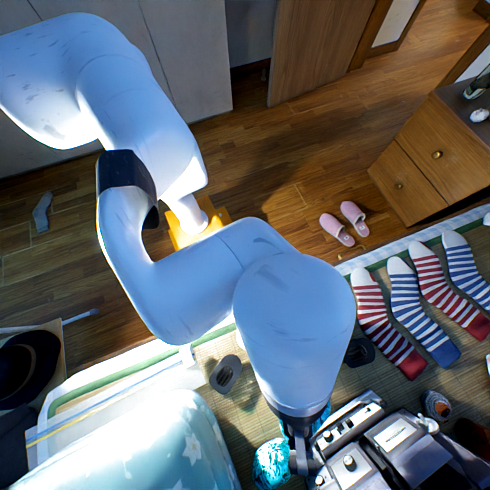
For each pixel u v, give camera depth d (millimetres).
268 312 95
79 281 1074
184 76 1099
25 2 712
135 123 152
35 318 1015
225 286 139
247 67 1530
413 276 549
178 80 1105
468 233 598
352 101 1484
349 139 1369
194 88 1172
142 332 989
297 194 1233
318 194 1232
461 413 457
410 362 483
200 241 158
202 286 132
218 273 138
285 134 1388
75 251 1128
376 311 521
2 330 757
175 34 934
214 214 849
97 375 493
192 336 136
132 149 145
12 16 728
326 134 1385
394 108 1457
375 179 1164
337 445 396
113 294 1050
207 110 1322
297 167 1298
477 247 584
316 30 1151
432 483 297
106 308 1028
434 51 1660
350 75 1575
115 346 970
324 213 1161
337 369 115
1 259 1117
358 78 1564
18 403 738
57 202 1232
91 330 995
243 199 1226
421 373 483
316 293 98
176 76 1085
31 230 1173
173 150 178
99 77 158
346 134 1383
